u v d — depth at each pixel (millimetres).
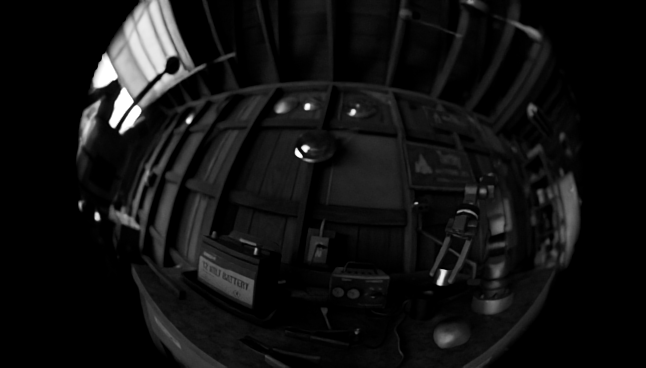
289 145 1053
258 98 1418
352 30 1053
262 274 267
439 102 1215
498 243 183
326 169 937
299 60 1342
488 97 1118
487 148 970
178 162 1035
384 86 1425
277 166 968
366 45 1155
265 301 258
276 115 1236
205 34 859
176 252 564
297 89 1389
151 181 863
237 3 668
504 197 648
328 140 919
